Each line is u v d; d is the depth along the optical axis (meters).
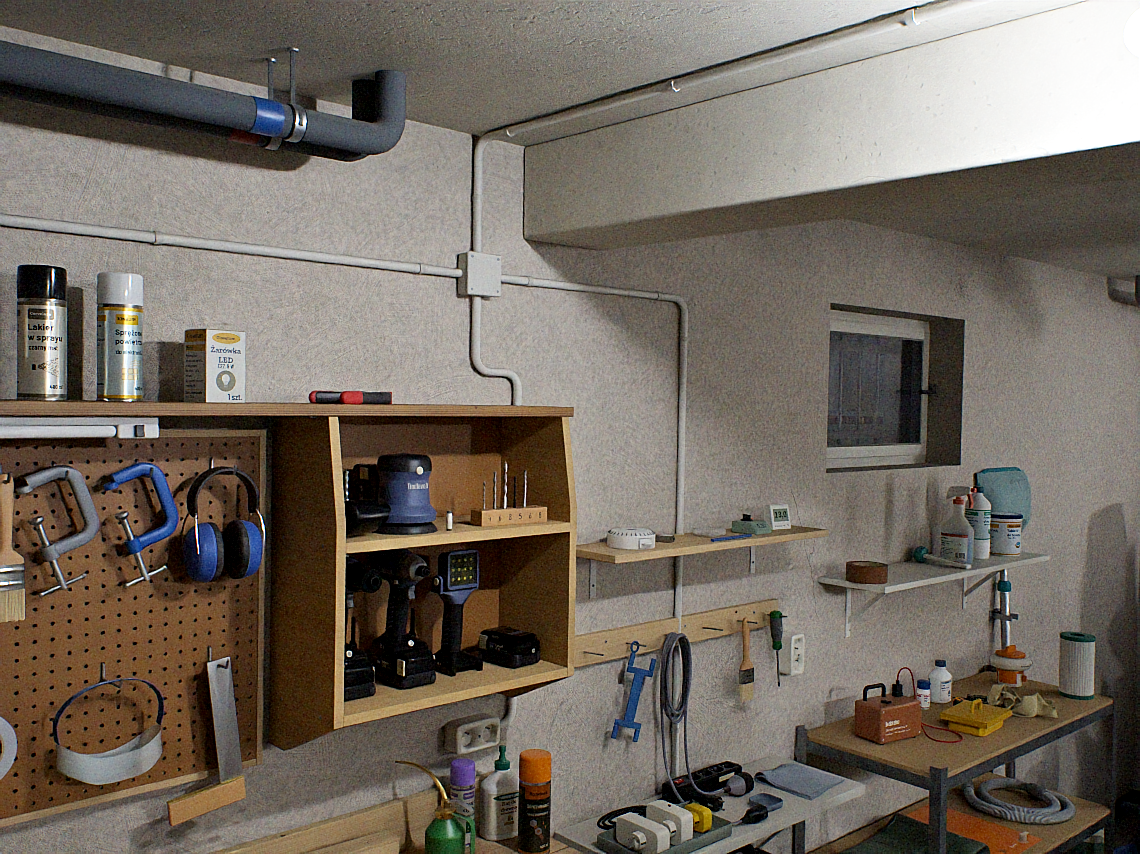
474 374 2.207
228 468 1.756
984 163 1.514
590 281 2.422
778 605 2.950
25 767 1.625
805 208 1.860
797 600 3.010
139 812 1.770
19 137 1.612
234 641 1.844
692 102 1.918
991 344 3.742
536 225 2.245
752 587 2.868
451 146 2.148
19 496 1.608
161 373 1.767
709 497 2.733
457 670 2.060
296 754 1.960
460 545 2.183
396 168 2.062
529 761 2.075
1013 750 2.963
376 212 2.035
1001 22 1.499
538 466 2.157
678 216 1.962
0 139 1.595
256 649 1.872
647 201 2.004
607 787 2.516
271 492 1.908
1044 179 1.595
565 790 2.424
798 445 2.988
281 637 1.880
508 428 2.228
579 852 2.106
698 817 2.397
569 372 2.388
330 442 1.747
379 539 1.797
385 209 2.048
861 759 2.861
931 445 3.701
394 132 1.765
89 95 1.455
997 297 3.759
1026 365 3.932
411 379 2.102
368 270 2.027
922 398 3.652
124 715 1.722
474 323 2.183
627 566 2.537
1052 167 1.515
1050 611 4.143
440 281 2.141
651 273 2.558
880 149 1.636
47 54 1.409
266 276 1.887
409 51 1.664
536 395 2.324
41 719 1.638
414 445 2.097
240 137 1.676
